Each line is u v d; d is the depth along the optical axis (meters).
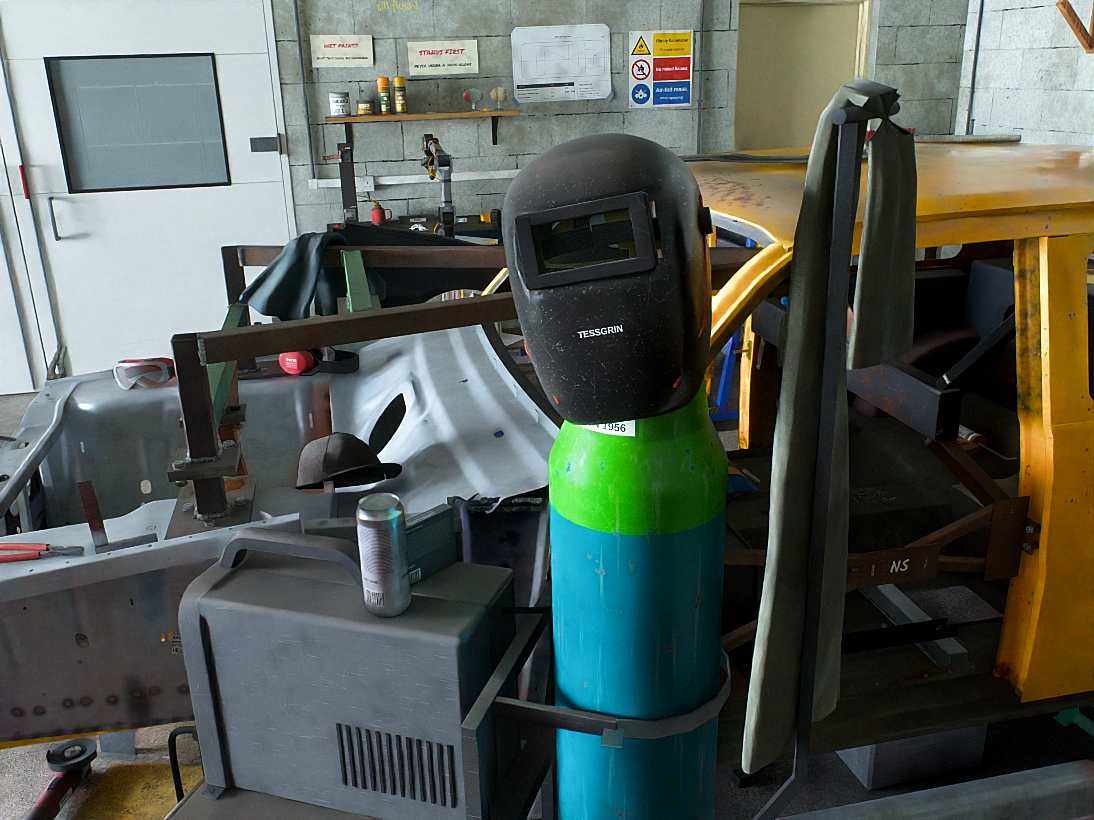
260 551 1.555
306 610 1.381
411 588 1.431
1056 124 5.503
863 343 1.005
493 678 1.316
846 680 2.222
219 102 5.392
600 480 1.149
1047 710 2.257
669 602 1.187
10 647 1.969
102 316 5.624
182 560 1.721
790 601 1.126
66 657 2.014
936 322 3.434
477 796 1.251
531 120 5.791
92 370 5.709
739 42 6.078
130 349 5.717
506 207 1.070
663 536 1.155
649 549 1.159
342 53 5.445
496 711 1.277
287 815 1.476
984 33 6.022
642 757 1.259
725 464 1.203
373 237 4.291
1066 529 1.993
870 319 1.000
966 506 2.713
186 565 2.048
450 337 2.737
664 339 1.022
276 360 2.873
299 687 1.413
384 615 1.353
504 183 5.876
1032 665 2.086
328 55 5.433
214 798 1.511
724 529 1.234
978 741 2.469
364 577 1.343
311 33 5.384
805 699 1.181
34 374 5.646
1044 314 1.936
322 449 1.968
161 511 1.929
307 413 2.757
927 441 2.236
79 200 5.401
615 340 1.020
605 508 1.152
